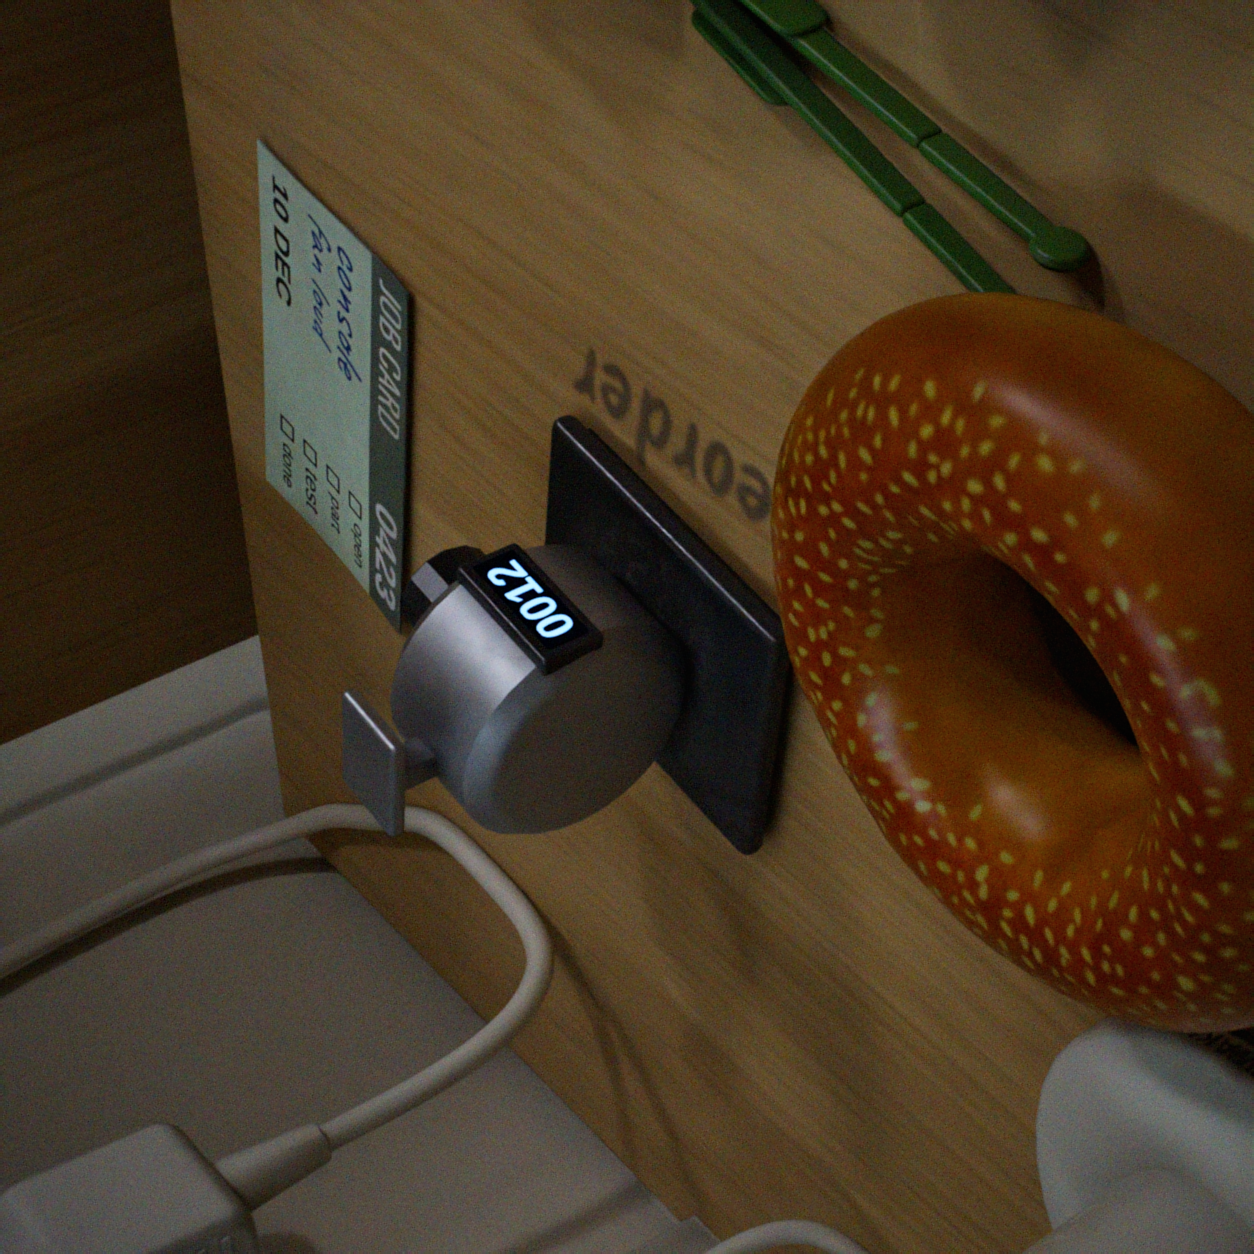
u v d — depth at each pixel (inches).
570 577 19.47
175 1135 22.00
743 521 19.14
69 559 27.78
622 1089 24.30
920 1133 20.34
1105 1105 17.32
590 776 19.81
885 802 16.21
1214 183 14.21
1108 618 13.67
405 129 20.96
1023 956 15.85
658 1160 24.25
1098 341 13.99
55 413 26.89
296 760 27.68
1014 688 16.03
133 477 27.76
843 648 15.90
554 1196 24.95
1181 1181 16.84
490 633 19.16
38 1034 26.67
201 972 27.23
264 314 24.16
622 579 20.23
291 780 28.00
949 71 15.57
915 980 19.58
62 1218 21.25
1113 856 15.11
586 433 20.14
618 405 19.91
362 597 24.87
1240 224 14.17
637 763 20.06
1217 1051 16.45
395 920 27.14
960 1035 19.37
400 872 26.57
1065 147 15.03
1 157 25.29
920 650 15.81
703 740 20.15
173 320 27.16
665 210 18.47
